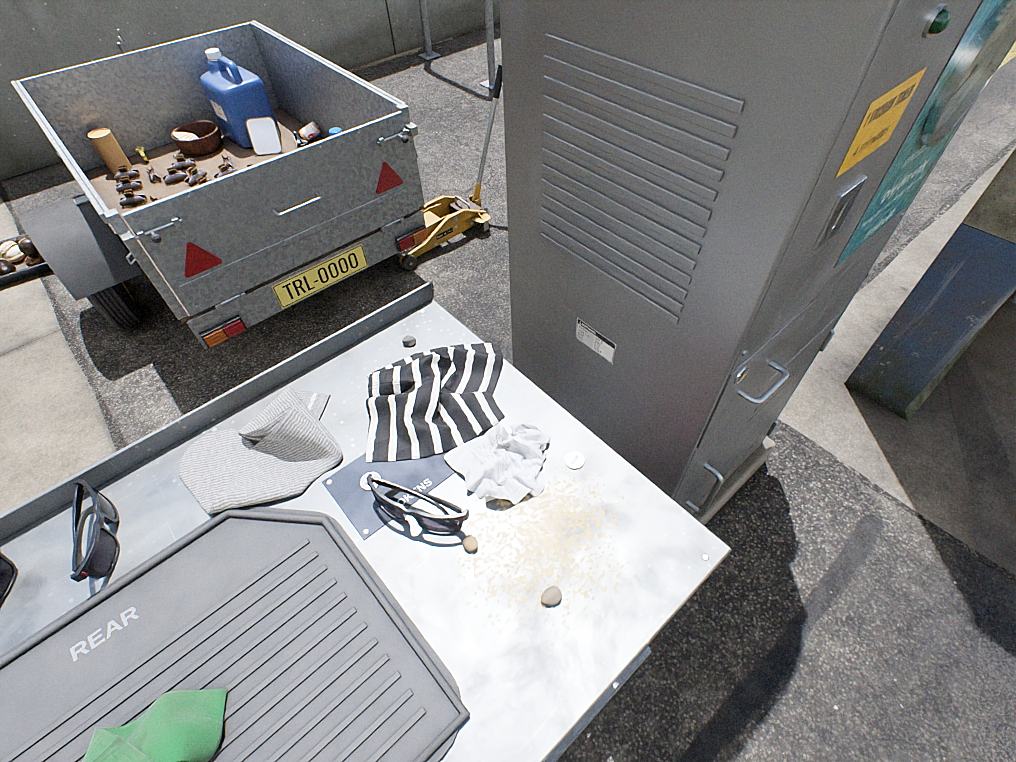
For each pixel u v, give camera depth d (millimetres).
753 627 1280
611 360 910
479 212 2301
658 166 623
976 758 1106
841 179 560
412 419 740
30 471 1613
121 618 595
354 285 2145
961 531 1419
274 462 720
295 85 2247
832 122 463
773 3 450
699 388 778
